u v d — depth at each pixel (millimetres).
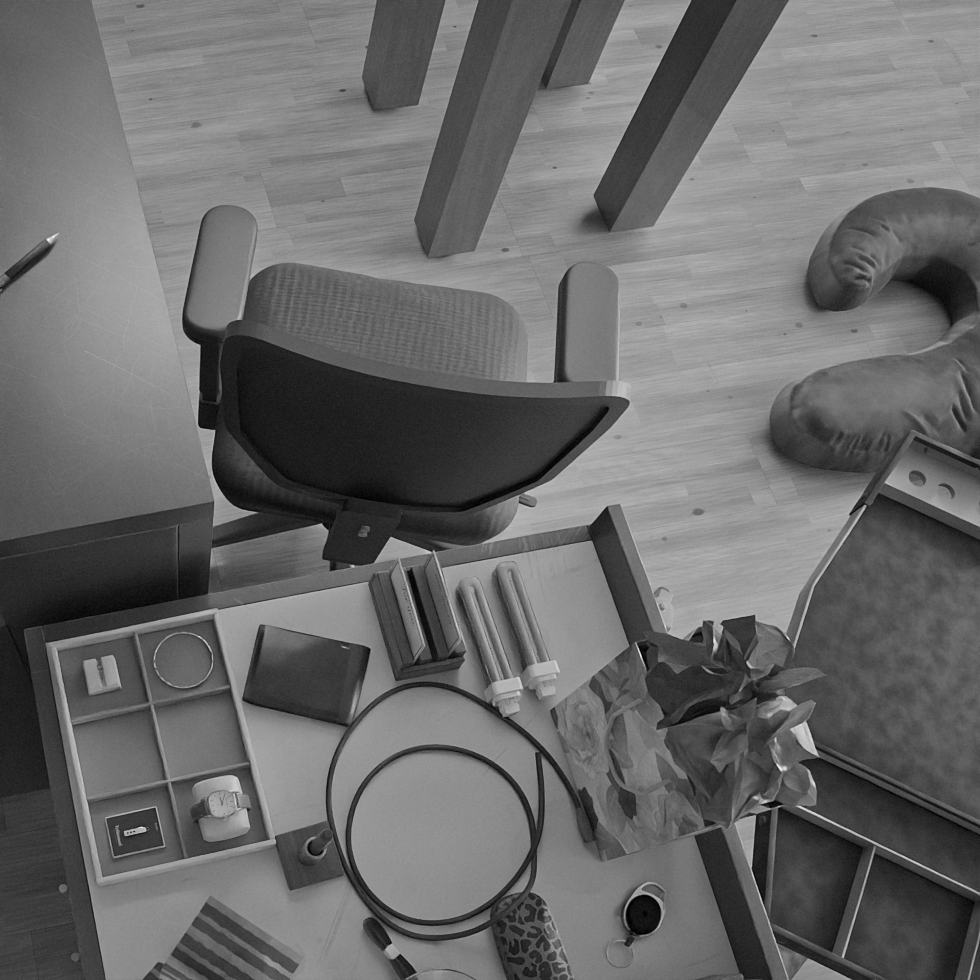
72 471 984
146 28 2595
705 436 2247
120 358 1023
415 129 2502
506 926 1010
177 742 1085
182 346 2295
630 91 2558
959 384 2104
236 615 1135
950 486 1398
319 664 1101
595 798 1036
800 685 1306
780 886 1227
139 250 1064
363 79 2517
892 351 2328
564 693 1113
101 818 1059
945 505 1388
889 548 1368
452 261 2379
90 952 1025
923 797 1238
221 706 1097
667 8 2654
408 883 1049
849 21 2658
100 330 1033
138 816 1055
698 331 2333
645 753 915
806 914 1217
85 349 1026
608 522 1125
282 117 2507
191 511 985
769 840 1216
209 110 2510
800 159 2501
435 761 1088
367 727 1099
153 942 1028
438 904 1043
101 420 1001
